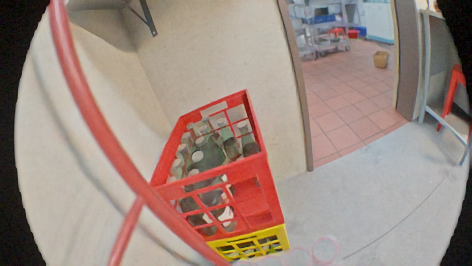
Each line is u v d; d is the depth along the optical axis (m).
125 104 0.429
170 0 0.442
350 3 3.004
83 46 0.258
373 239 0.465
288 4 2.053
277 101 0.676
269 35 0.541
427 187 0.437
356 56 2.009
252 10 0.491
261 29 0.529
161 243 0.406
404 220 0.429
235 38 0.541
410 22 0.470
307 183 0.836
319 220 0.655
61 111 0.194
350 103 1.215
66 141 0.202
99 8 0.288
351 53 2.166
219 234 0.462
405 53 0.633
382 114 0.963
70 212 0.170
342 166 0.819
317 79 1.771
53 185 0.147
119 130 0.384
